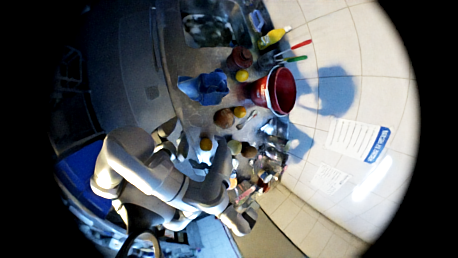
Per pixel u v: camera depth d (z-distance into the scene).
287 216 0.450
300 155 0.509
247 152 0.436
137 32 0.438
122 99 0.593
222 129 0.411
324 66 0.226
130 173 0.052
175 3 0.147
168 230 0.639
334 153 0.278
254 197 0.626
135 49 0.519
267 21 0.312
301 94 0.391
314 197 0.404
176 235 0.670
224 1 0.246
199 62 0.295
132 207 0.072
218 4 0.263
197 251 0.647
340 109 0.224
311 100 0.349
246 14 0.316
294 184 0.616
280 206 0.570
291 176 0.638
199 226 1.304
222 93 0.325
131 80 0.613
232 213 0.174
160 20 0.156
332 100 0.249
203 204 0.087
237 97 0.415
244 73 0.323
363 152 0.131
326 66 0.218
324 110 0.299
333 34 0.121
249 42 0.399
